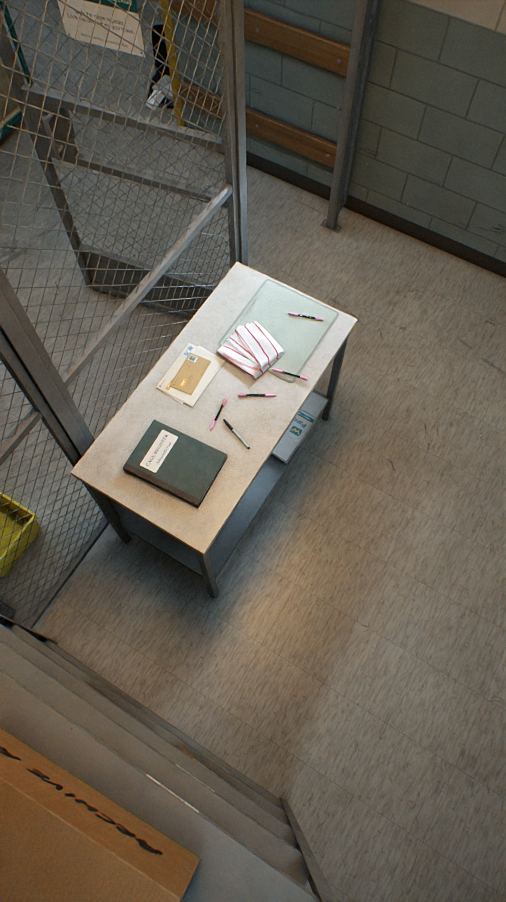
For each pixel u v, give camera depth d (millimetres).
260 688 2640
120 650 2706
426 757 2529
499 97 2775
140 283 2121
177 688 2641
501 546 2895
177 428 2239
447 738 2558
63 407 2004
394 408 3201
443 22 2652
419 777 2499
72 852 713
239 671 2669
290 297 2477
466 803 2460
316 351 2374
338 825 2430
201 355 2362
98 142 4021
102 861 710
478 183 3169
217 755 2534
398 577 2836
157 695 2630
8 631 1847
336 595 2803
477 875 2360
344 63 3010
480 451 3098
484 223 3340
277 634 2733
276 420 2251
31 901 694
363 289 3521
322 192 3777
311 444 3117
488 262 3527
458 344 3364
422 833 2418
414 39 2772
